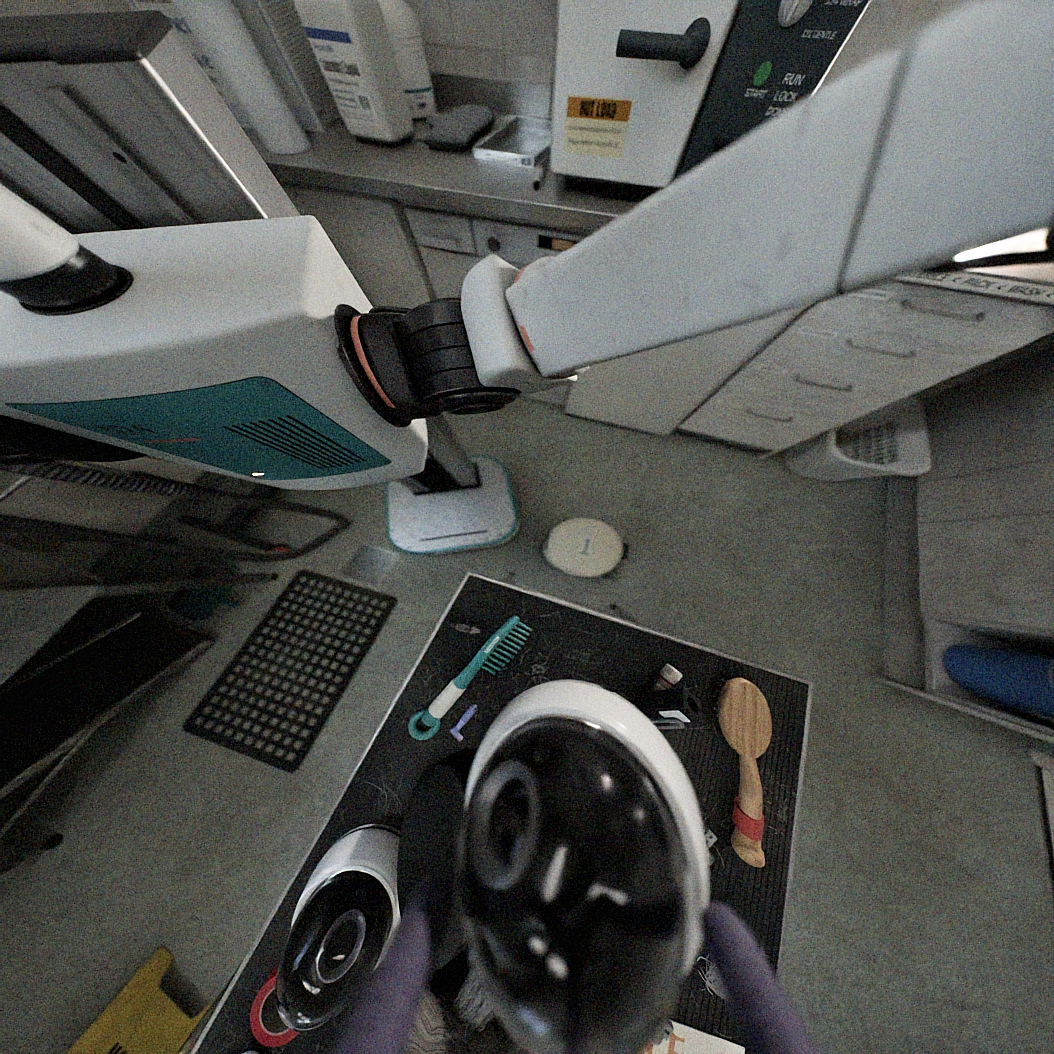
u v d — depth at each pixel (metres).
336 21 0.560
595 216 0.619
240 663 1.044
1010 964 0.767
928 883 0.826
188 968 0.771
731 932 0.087
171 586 0.823
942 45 0.069
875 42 0.583
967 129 0.077
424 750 0.353
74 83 0.157
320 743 0.957
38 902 0.820
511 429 1.443
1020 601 0.788
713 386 0.979
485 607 0.416
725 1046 0.266
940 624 0.941
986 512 0.931
